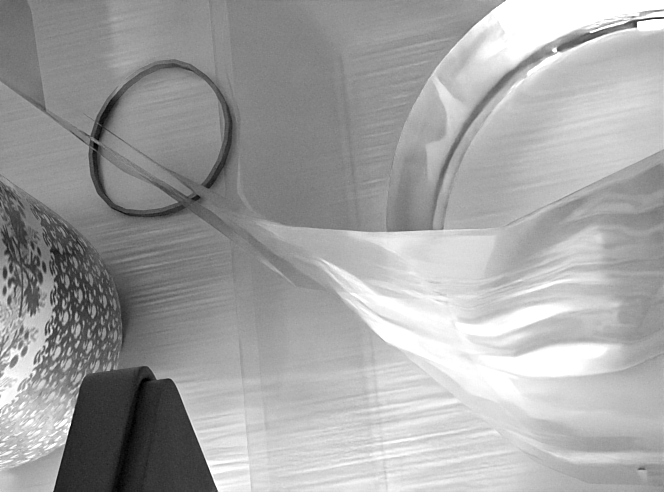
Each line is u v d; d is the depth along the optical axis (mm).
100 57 514
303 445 468
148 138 503
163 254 493
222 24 505
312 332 475
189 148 499
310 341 474
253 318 480
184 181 497
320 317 475
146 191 499
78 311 441
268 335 478
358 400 466
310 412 469
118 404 149
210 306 485
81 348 445
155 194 498
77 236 463
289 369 474
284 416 471
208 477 161
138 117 506
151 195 498
